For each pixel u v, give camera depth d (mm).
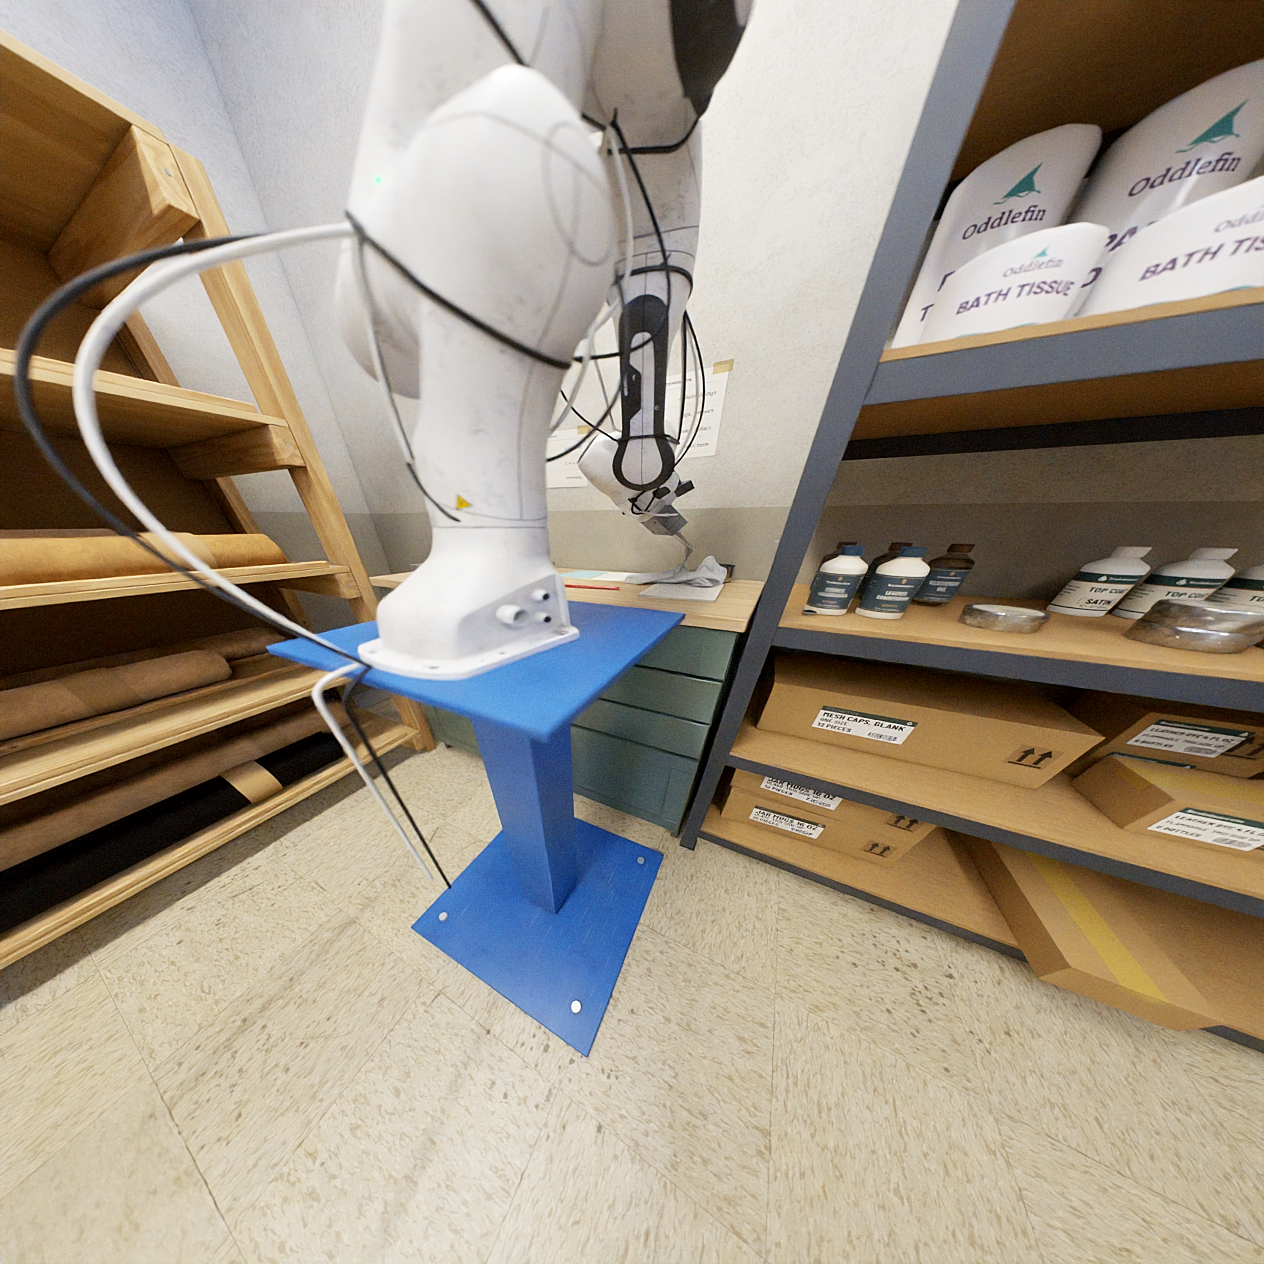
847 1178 470
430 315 197
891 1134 504
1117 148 357
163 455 921
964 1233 434
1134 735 560
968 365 318
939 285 433
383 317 229
